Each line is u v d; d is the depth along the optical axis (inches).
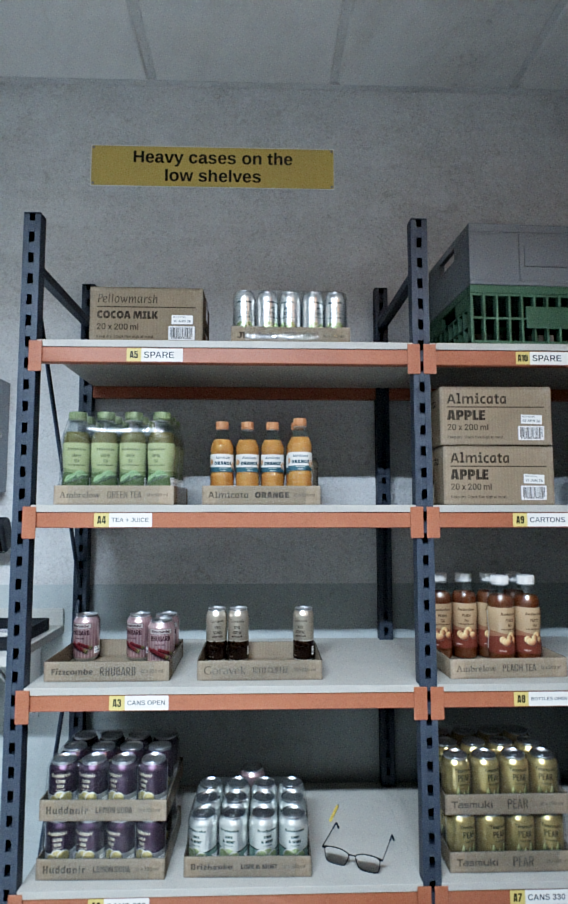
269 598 66.60
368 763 65.39
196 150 70.79
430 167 71.73
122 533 66.69
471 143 72.17
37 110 70.71
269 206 70.62
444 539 67.84
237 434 68.10
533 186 71.95
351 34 63.74
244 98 71.71
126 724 64.91
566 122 72.82
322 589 66.89
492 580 54.90
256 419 68.33
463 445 51.98
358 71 69.17
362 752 65.48
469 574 56.95
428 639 48.70
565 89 72.12
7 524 63.48
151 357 50.12
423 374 50.64
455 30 63.21
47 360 49.83
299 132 71.56
